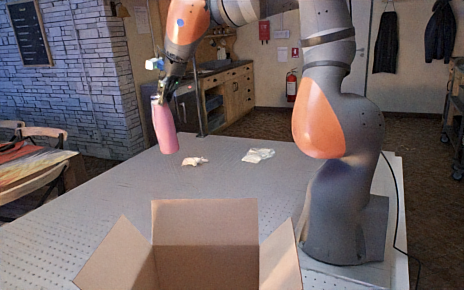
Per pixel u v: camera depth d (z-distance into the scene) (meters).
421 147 3.568
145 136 3.866
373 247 0.841
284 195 1.226
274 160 1.553
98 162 3.825
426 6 4.113
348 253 0.833
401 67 4.469
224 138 1.927
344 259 0.835
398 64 4.473
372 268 0.823
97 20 3.223
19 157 1.918
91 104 3.656
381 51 4.410
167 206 0.739
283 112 5.431
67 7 3.345
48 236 1.076
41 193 2.117
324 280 0.808
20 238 1.077
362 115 0.749
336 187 0.823
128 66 3.528
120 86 3.425
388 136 3.972
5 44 4.001
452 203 2.473
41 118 4.198
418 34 4.252
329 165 0.881
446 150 3.442
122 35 3.414
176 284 0.774
